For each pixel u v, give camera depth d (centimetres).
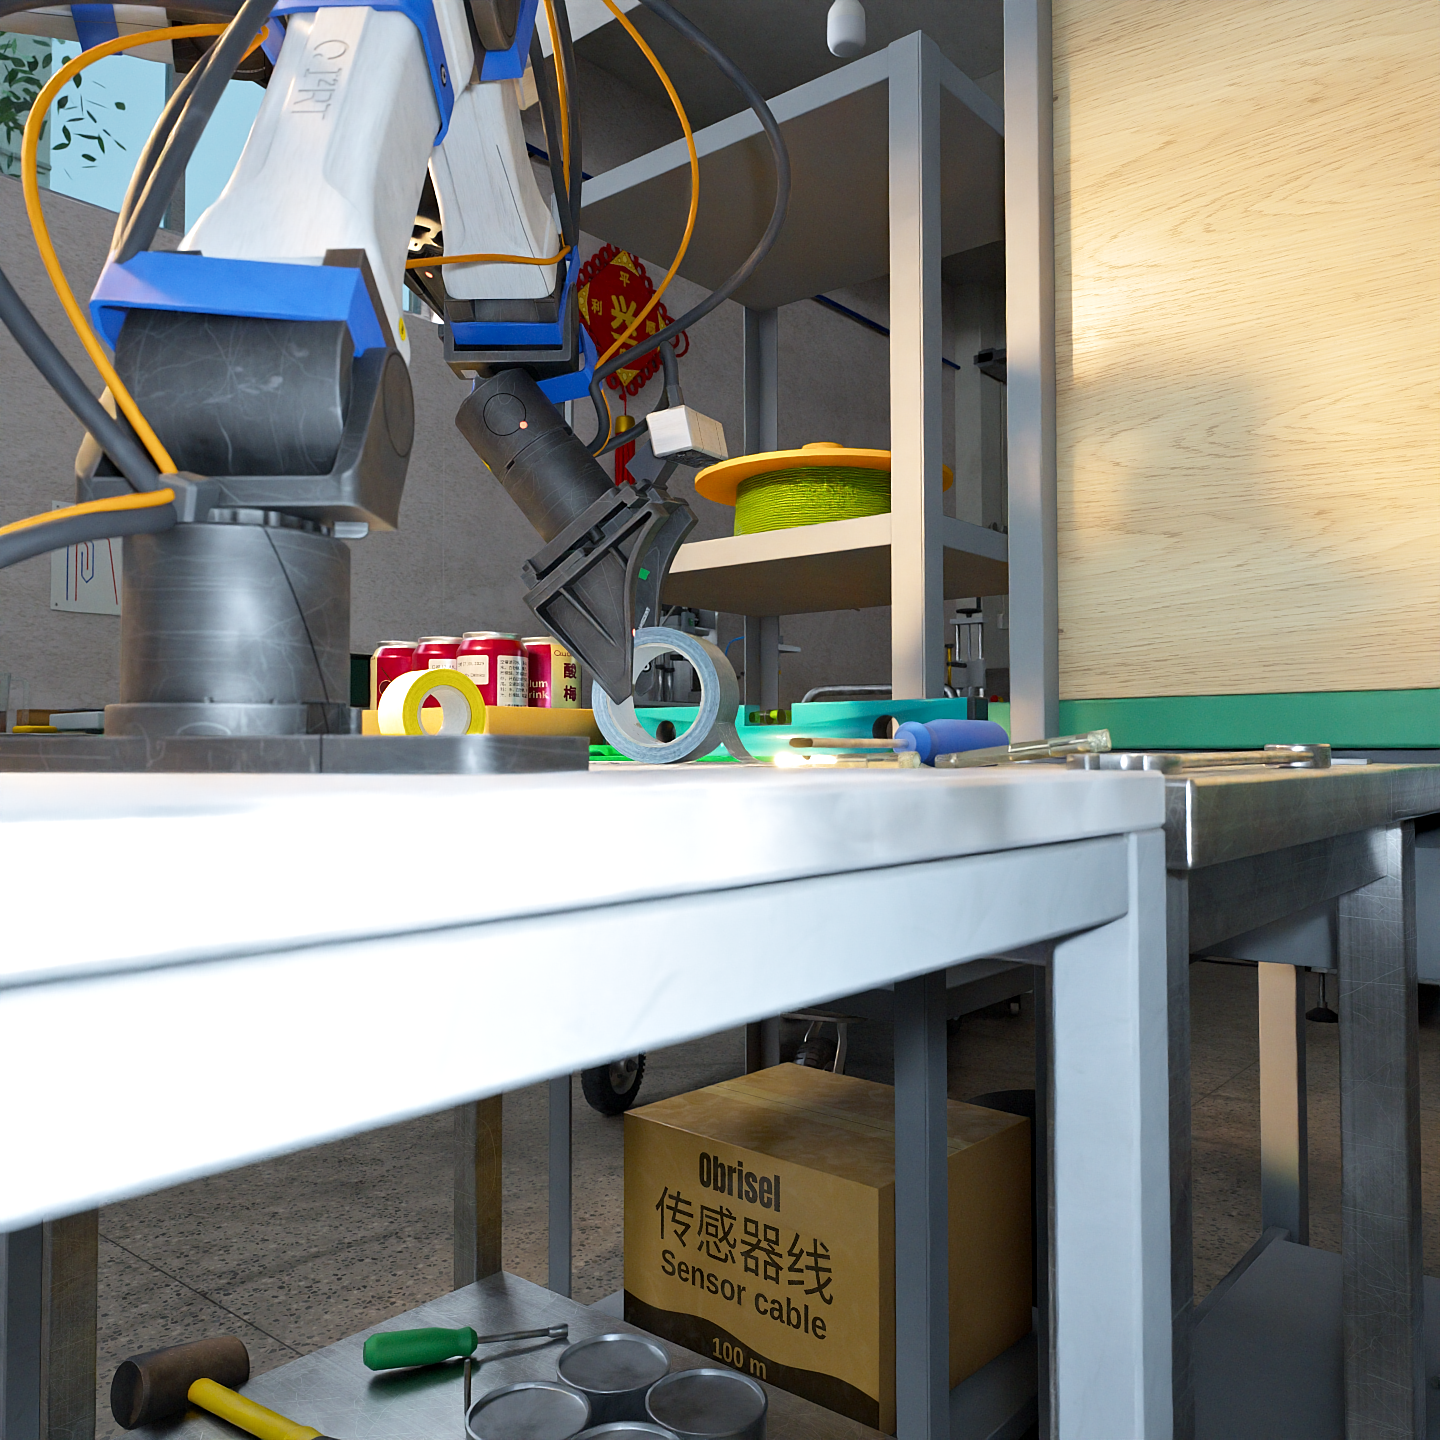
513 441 72.2
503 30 50.8
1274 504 86.3
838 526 113.3
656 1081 272.5
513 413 72.2
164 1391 99.5
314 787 18.8
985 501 712.4
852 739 54.6
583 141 483.0
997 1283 129.0
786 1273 120.7
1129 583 93.0
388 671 116.8
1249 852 39.9
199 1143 12.4
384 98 41.8
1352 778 51.7
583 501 71.9
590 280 478.3
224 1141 12.6
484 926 15.5
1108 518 94.2
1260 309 87.2
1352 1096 72.3
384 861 14.0
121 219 36.0
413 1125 240.6
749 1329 123.9
